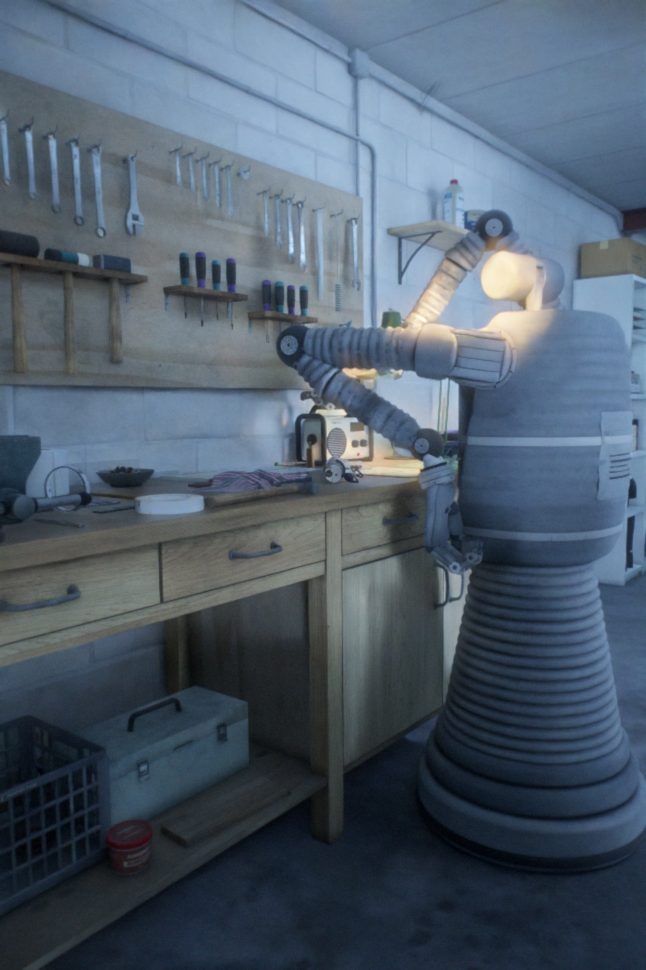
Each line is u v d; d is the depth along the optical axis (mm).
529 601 1875
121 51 2070
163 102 2189
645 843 1936
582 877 1800
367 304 3024
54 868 1536
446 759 1992
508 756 1866
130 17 2087
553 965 1519
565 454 1760
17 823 1703
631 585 4665
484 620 1936
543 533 1790
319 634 1899
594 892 1744
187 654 2263
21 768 1745
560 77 3126
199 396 2358
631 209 5277
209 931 1627
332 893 1750
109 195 2017
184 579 1507
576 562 1840
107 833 1554
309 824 2039
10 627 1223
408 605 2175
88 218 1972
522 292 1935
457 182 3293
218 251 2332
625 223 5366
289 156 2619
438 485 1784
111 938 1608
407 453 3107
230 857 1893
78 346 1969
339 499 1808
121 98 2079
